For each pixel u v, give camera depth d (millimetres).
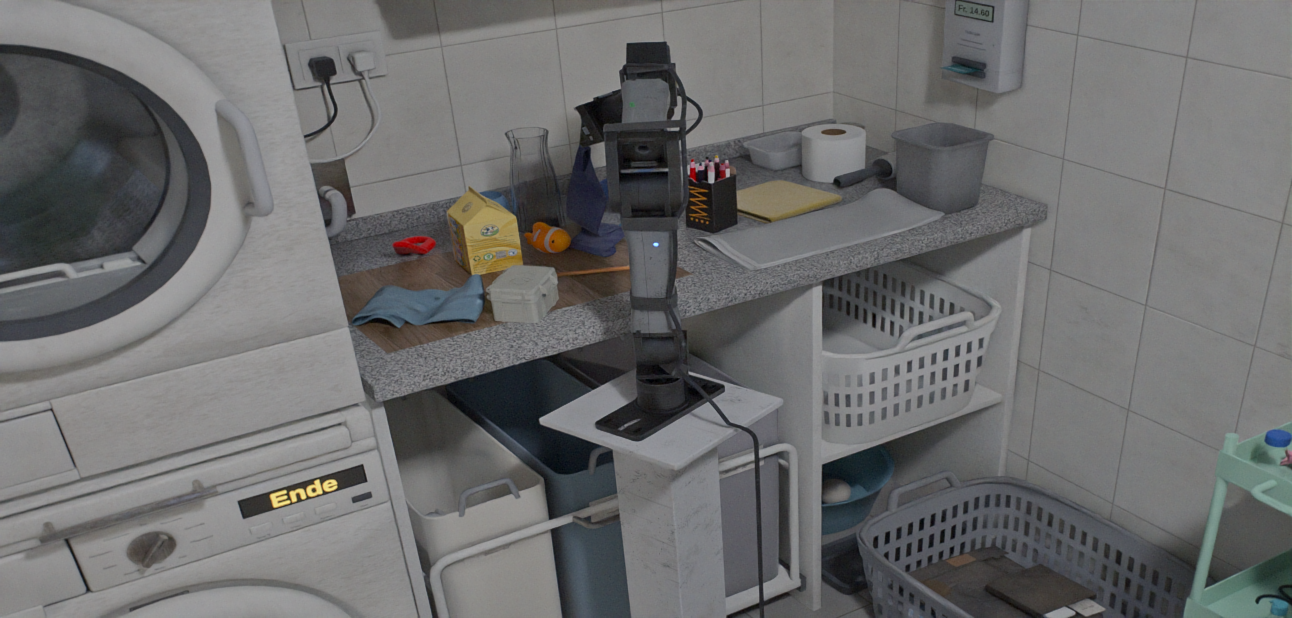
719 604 2061
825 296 2801
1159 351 2208
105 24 1285
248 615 1692
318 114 2129
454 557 2022
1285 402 2039
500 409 2483
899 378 2311
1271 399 2058
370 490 1751
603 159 2448
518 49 2255
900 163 2242
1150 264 2154
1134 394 2291
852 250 2115
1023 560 2589
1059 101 2181
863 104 2590
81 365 1473
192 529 1640
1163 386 2230
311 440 1657
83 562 1585
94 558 1589
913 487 2459
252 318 1552
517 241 2074
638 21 2349
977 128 2359
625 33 2347
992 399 2519
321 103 2123
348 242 2226
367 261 2145
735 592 2443
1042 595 2373
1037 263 2364
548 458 2599
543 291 1900
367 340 1874
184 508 1622
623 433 1776
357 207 2240
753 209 2261
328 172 2163
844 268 2092
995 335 2481
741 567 2417
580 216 2182
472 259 2056
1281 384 2032
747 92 2545
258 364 1586
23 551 1546
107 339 1424
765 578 2469
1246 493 2170
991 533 2599
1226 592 1951
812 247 2117
